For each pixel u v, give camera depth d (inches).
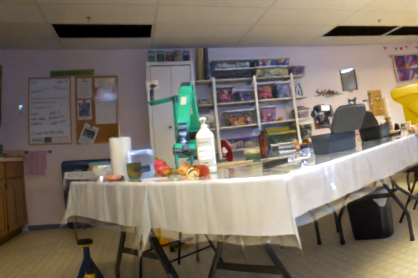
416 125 141.65
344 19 203.66
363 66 265.83
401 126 261.50
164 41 186.68
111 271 85.09
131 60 187.04
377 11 199.40
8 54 150.90
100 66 177.10
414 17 223.82
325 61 251.04
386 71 275.08
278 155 111.09
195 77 203.22
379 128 125.17
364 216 104.71
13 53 152.60
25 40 145.60
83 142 160.31
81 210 63.04
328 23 205.90
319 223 132.84
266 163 61.24
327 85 246.07
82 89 168.05
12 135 141.47
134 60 187.92
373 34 248.42
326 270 82.33
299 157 58.55
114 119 172.51
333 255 93.26
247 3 156.78
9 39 139.85
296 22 194.35
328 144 79.61
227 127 192.17
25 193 136.47
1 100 142.93
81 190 64.52
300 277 79.40
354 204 106.33
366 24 220.98
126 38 171.10
